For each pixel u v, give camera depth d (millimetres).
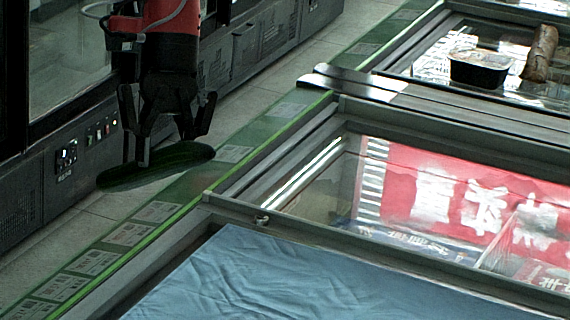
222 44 4638
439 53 3150
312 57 5231
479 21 3196
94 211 4054
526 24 3155
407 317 1979
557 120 2625
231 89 4819
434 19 3168
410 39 3045
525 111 2656
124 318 1946
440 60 3107
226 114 4721
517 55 3436
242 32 4682
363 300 2016
